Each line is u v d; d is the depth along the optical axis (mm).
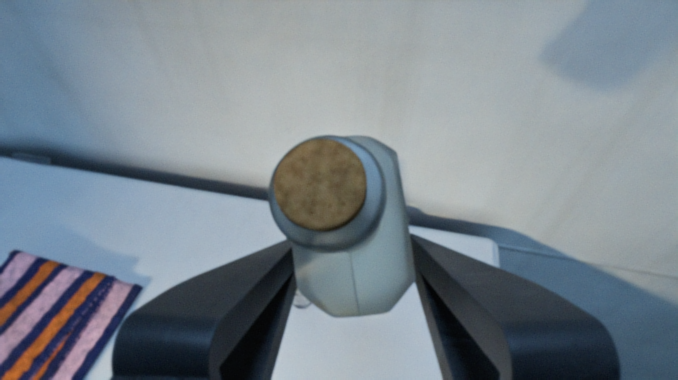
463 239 561
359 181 70
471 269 99
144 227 579
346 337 466
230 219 588
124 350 69
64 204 610
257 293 93
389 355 451
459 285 89
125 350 69
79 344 454
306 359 449
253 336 110
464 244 555
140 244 558
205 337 69
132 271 528
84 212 599
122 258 542
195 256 544
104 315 478
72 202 612
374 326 475
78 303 481
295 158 72
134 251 550
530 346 66
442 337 107
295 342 462
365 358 449
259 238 564
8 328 460
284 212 70
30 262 515
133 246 556
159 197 619
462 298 88
